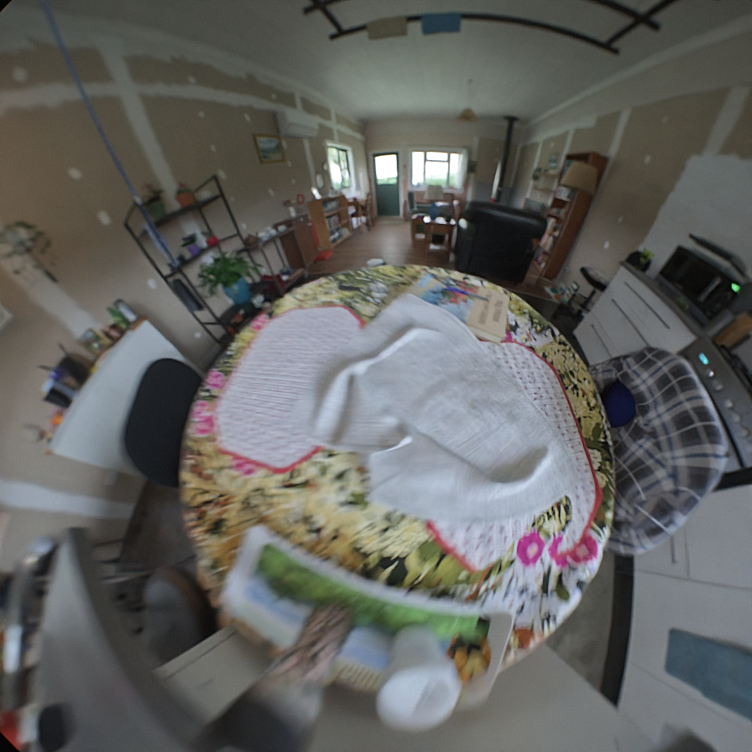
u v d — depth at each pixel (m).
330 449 0.264
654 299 0.455
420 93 1.302
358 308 0.465
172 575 0.150
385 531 0.195
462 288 0.464
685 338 0.297
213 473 0.225
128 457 0.145
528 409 0.278
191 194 0.652
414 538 0.187
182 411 0.324
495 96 1.046
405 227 3.669
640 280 0.518
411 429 0.269
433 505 0.210
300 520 0.201
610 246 1.004
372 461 0.241
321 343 0.396
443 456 0.236
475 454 0.246
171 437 0.259
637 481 0.139
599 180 0.823
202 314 1.269
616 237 0.898
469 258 1.844
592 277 0.996
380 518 0.205
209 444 0.257
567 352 0.333
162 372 0.293
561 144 1.111
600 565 0.388
